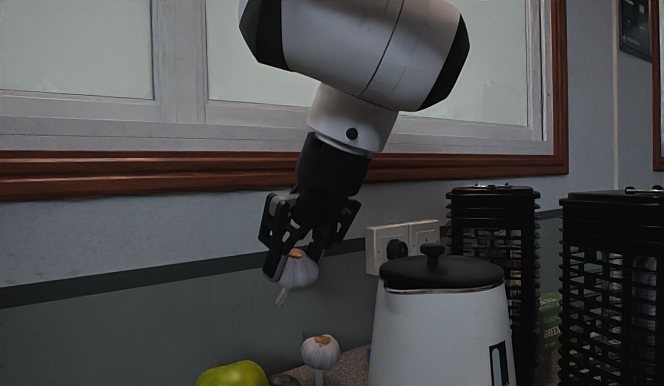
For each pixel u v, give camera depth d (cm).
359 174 44.3
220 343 61.8
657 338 37.0
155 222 56.2
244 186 61.6
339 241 52.5
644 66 159.8
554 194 118.9
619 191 45.7
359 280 77.1
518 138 110.4
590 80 131.6
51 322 49.4
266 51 31.5
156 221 56.3
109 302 53.1
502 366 36.4
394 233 78.1
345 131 41.2
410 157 82.6
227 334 62.4
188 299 59.0
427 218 87.6
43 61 53.4
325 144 42.7
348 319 75.8
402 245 75.8
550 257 118.3
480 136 100.6
